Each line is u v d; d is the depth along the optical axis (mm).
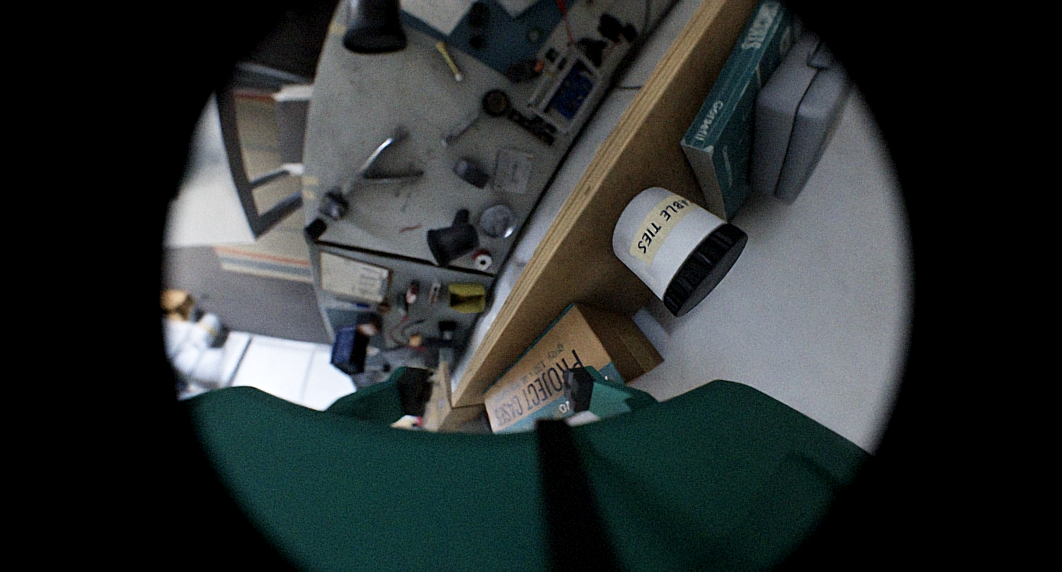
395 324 614
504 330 161
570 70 236
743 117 64
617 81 345
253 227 188
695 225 82
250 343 802
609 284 178
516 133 376
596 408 76
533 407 172
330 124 193
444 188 402
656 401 58
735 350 159
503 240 576
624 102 327
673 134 87
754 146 82
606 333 163
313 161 215
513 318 154
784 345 114
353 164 268
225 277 486
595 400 77
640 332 235
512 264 619
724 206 128
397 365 784
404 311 521
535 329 180
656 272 102
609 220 120
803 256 106
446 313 687
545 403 162
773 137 62
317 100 150
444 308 666
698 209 87
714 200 133
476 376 208
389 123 254
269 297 814
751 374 137
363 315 514
